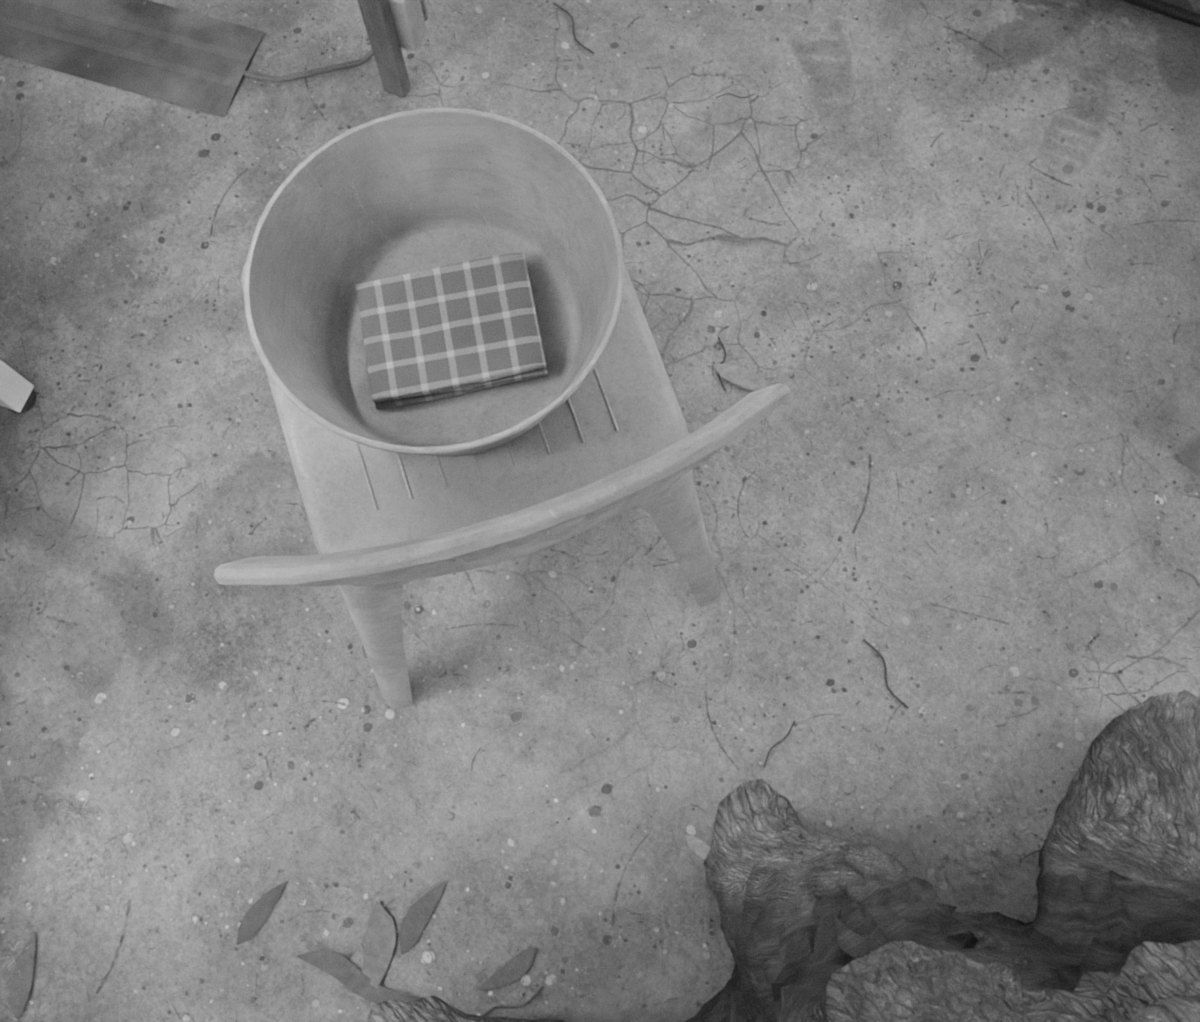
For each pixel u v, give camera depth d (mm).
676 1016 1461
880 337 1689
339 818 1537
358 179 1171
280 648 1599
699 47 1827
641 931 1488
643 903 1497
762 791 1518
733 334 1698
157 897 1518
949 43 1814
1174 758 1466
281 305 1140
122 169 1803
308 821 1538
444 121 1138
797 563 1606
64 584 1632
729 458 1649
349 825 1534
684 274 1725
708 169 1770
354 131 1125
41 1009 1487
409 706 1572
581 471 1186
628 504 1168
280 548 1636
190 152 1807
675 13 1844
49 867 1533
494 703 1570
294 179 1117
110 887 1524
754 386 1670
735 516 1626
